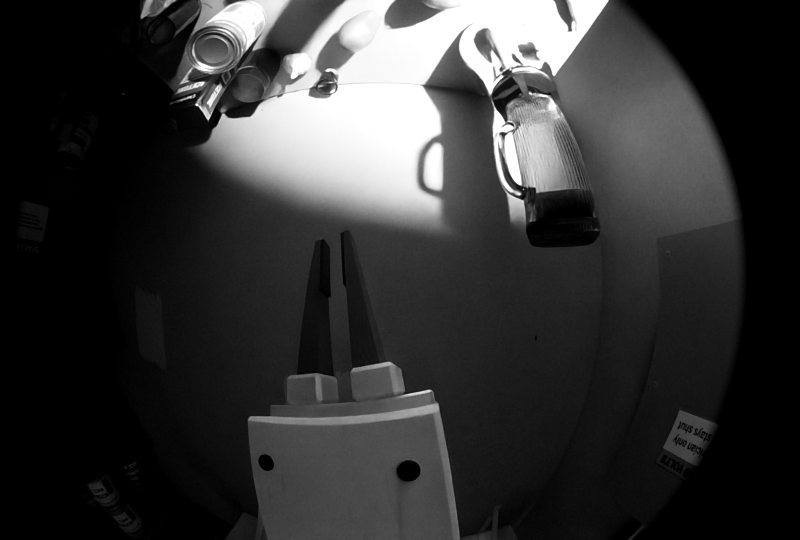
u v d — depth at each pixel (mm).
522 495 303
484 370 330
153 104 429
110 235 394
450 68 289
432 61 278
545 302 330
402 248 344
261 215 357
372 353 73
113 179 381
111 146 293
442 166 348
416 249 343
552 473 302
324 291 97
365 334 77
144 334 362
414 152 351
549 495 264
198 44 98
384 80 348
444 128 351
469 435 324
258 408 342
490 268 337
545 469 305
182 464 343
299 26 182
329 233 350
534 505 291
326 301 100
